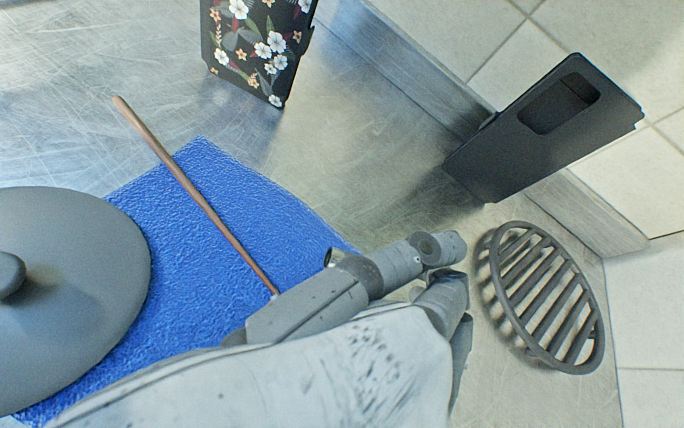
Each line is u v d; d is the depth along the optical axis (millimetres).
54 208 169
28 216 162
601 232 408
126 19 266
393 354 74
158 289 178
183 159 224
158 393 55
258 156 257
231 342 74
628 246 402
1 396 129
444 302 100
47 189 173
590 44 304
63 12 242
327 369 66
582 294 344
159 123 231
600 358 299
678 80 290
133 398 55
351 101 354
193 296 185
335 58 383
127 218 185
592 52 307
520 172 319
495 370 258
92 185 190
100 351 150
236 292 196
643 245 390
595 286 393
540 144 289
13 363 134
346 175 292
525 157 305
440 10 350
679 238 376
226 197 225
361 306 87
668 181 350
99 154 201
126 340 161
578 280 350
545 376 280
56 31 231
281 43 237
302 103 314
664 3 262
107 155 203
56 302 150
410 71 390
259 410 56
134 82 239
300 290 85
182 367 61
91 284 160
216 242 206
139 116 227
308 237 239
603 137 259
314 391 62
